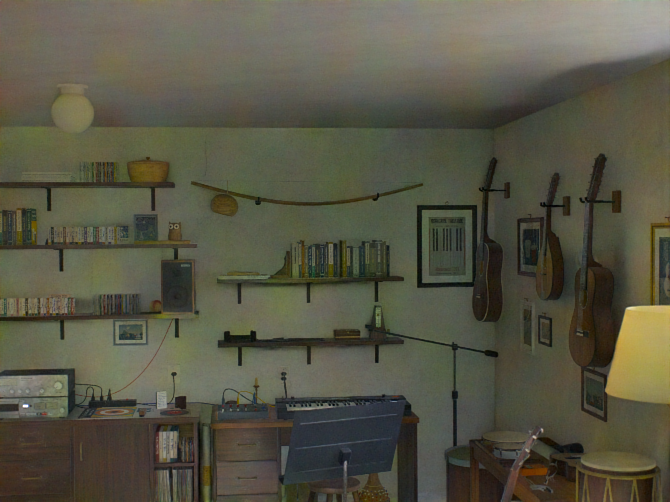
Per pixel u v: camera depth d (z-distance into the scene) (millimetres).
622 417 4328
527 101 5057
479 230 6379
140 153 6134
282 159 6231
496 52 3683
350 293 6296
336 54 3701
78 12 2978
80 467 5682
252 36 3355
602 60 3869
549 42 3497
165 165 5977
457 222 6352
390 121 5911
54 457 5665
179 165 6162
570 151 4954
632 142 4194
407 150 6316
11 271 6064
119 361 6147
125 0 2830
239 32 3288
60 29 3221
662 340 2642
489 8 2962
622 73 4188
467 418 6396
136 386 6161
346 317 6296
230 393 6226
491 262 5910
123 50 3592
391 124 6073
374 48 3587
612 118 4409
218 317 6208
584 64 3958
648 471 3695
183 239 6174
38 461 5655
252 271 6225
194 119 5741
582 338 4332
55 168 6080
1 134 6041
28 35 3313
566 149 5012
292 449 3685
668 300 3847
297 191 6245
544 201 5369
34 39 3381
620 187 4327
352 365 6307
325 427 3710
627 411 4273
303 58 3780
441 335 6366
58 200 6086
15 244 5864
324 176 6262
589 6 2945
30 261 6075
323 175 6261
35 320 5833
